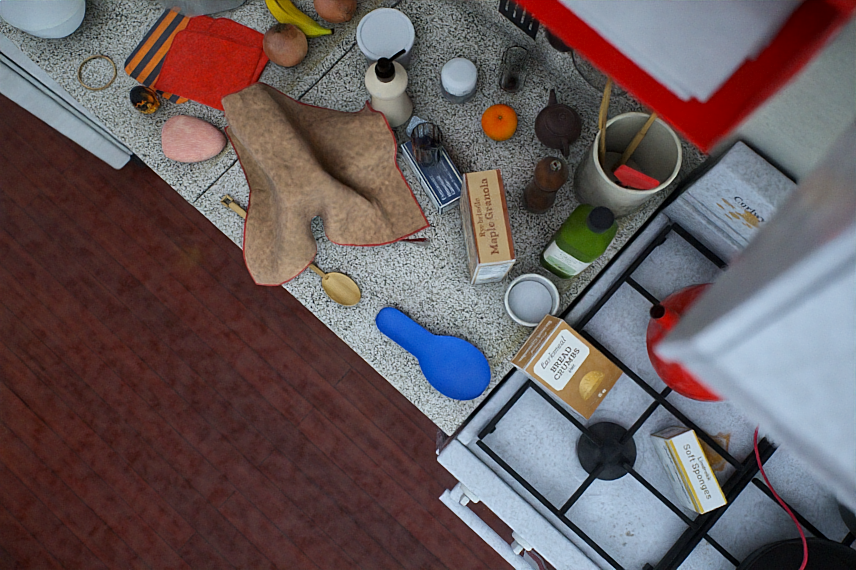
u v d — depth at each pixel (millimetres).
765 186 920
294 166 973
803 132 848
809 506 1052
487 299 1092
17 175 2076
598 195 1022
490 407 1062
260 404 1964
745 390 337
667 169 1004
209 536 1906
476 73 1094
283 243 1030
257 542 1903
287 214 987
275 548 1900
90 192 2067
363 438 1949
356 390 1971
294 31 1098
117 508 1918
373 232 1096
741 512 1050
